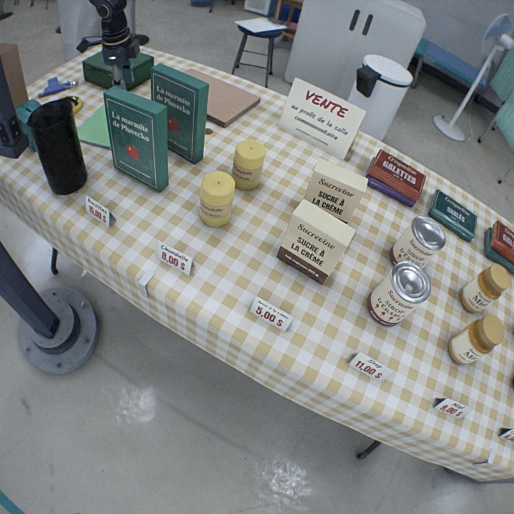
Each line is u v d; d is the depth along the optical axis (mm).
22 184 703
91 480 967
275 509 1042
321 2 1893
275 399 1277
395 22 1844
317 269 678
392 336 672
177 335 1343
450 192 965
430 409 598
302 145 933
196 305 636
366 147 989
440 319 715
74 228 670
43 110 590
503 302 778
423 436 576
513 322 750
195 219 737
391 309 627
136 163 719
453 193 966
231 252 710
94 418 1097
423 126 2575
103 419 1104
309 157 911
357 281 728
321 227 603
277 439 1193
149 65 960
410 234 689
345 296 703
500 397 631
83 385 1152
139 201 736
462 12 2618
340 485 1124
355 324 673
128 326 1319
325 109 875
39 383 1107
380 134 2014
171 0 3335
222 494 1045
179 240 702
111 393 1164
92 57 916
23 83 756
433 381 632
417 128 2530
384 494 1117
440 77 3310
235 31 2949
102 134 818
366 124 1946
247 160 725
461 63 2785
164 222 719
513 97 2187
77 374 1169
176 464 1076
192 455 1106
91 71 915
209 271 678
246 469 1112
